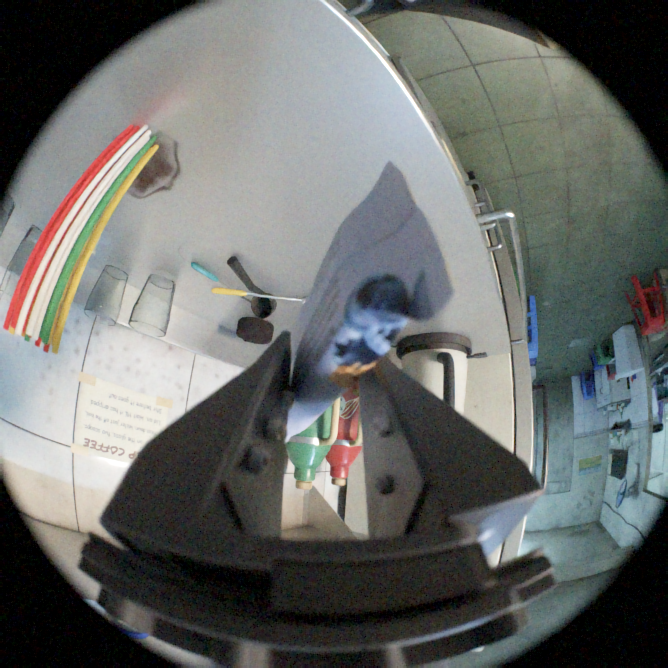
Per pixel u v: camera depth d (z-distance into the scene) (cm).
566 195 93.2
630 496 162.0
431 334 56.4
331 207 27.2
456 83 61.0
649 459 150.4
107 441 36.8
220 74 12.2
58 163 13.9
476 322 50.2
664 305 100.6
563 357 324.6
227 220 29.2
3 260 17.7
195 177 22.5
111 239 30.3
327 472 86.6
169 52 8.5
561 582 145.4
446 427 5.3
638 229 85.1
